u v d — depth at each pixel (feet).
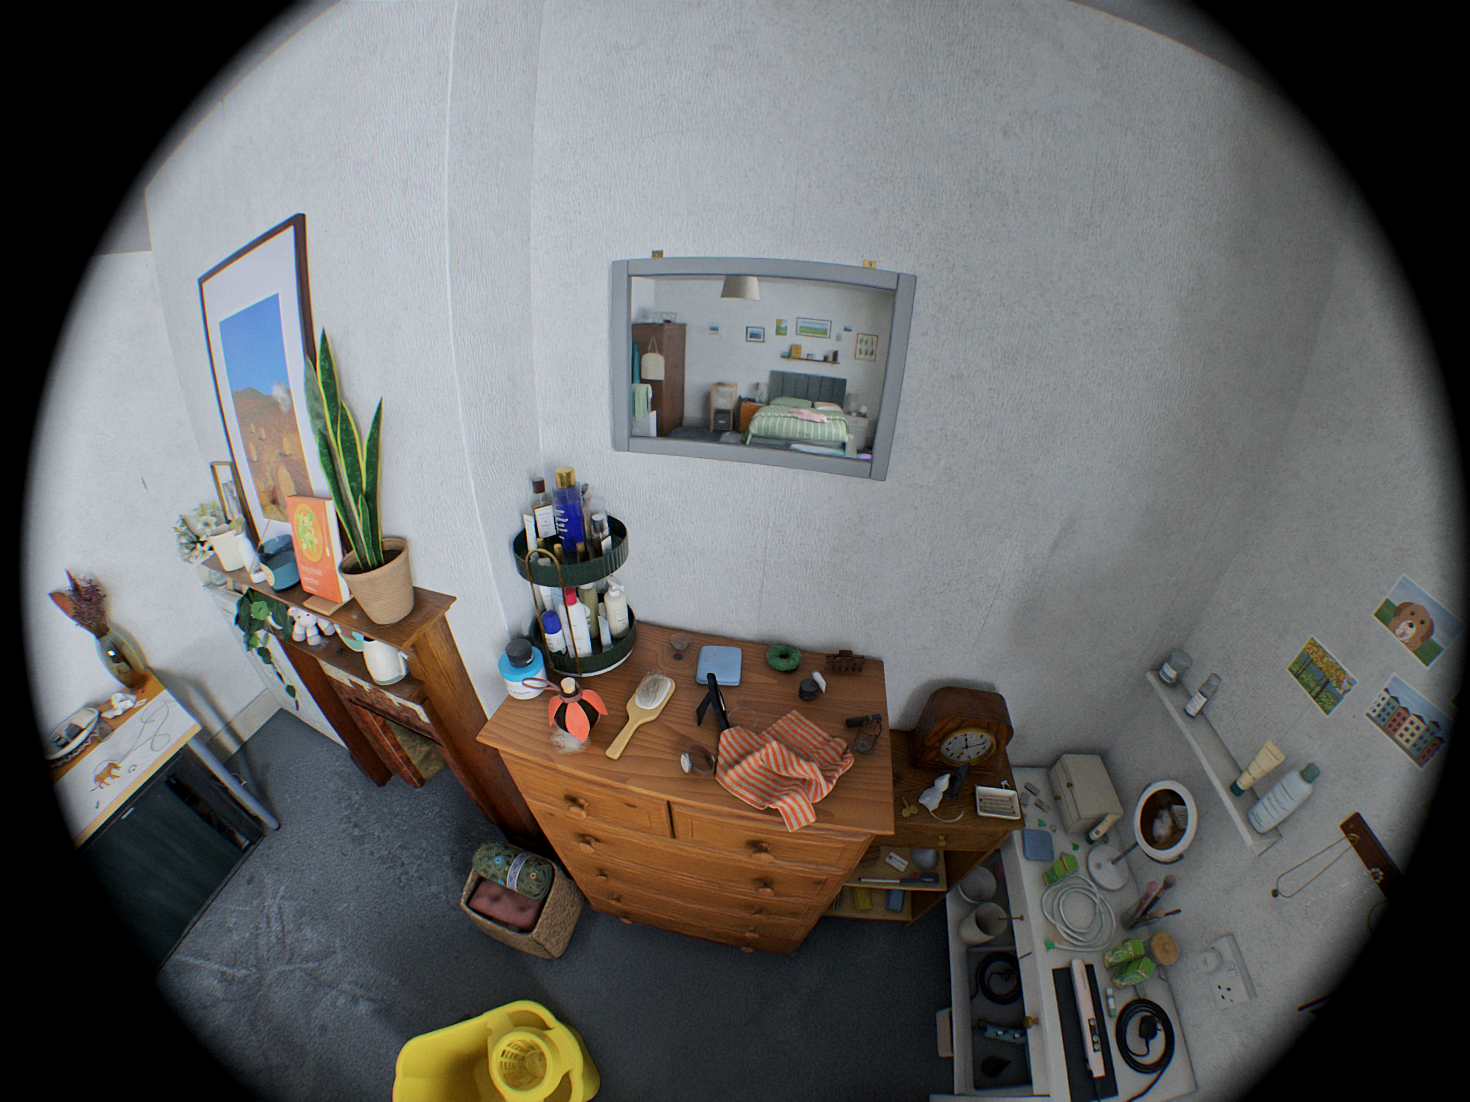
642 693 2.815
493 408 2.407
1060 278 1.868
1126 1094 1.178
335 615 2.516
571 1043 2.266
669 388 2.618
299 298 1.761
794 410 2.563
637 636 3.455
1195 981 1.537
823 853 2.409
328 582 2.525
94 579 2.469
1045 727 3.542
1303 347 1.481
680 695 2.958
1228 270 1.476
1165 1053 1.304
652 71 1.616
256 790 4.356
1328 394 1.401
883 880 3.740
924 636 3.263
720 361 2.485
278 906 3.128
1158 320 1.798
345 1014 2.450
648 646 3.364
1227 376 1.795
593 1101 2.472
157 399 3.063
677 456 2.896
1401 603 0.951
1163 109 1.130
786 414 2.584
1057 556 2.727
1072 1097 1.277
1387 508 1.053
